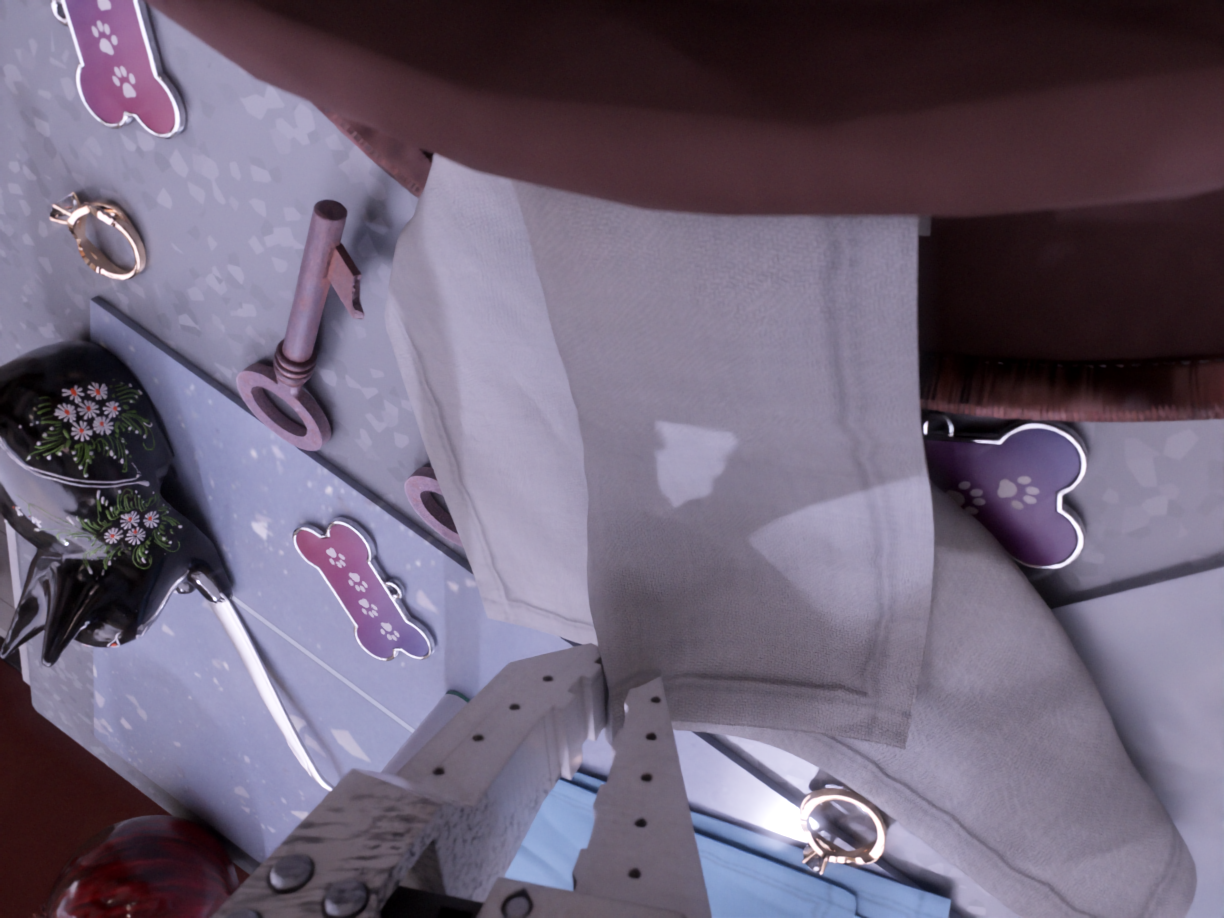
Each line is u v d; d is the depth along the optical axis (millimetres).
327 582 294
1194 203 141
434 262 176
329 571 291
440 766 169
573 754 191
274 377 253
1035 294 153
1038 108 61
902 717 192
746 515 182
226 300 253
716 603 196
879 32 80
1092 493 174
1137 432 165
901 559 174
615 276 123
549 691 187
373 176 209
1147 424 163
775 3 89
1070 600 188
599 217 121
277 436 270
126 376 282
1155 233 144
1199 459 162
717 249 116
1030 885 196
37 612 289
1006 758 190
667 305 122
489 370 201
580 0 91
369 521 272
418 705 314
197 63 214
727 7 91
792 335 118
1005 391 153
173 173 236
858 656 192
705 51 81
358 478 268
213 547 313
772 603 194
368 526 274
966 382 156
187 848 436
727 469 162
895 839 248
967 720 191
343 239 223
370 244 220
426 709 313
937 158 65
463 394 212
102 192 252
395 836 145
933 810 204
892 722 192
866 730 194
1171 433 162
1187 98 57
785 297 115
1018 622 180
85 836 2025
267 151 219
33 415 264
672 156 74
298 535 288
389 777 161
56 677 452
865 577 182
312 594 307
